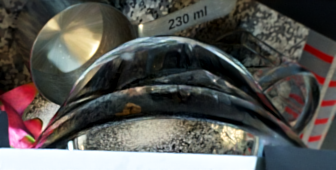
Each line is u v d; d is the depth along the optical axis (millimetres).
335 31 352
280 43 510
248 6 468
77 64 420
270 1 403
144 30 372
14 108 369
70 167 60
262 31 491
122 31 384
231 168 59
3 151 65
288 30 505
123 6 413
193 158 62
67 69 419
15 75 404
